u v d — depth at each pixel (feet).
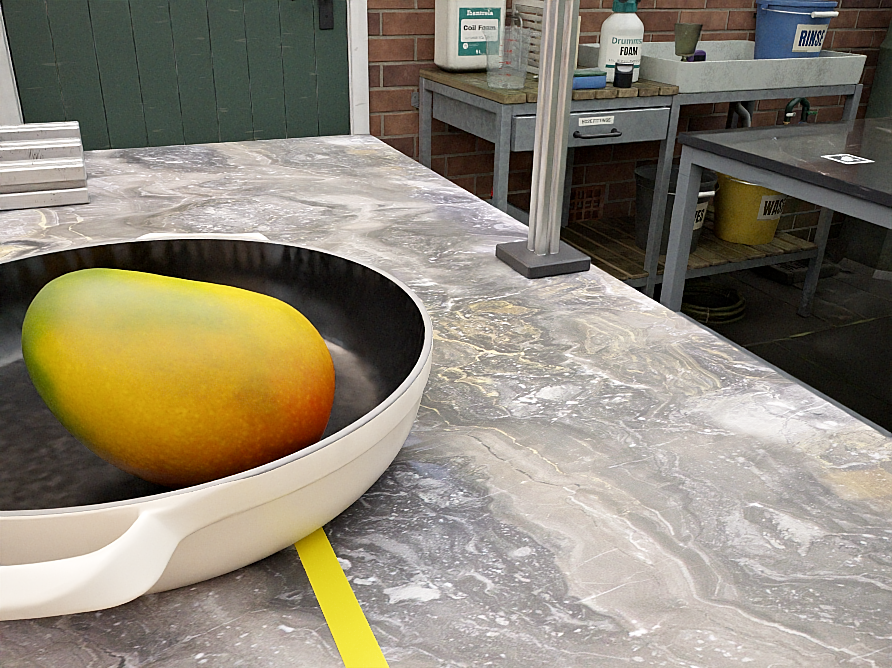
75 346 1.107
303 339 1.190
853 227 10.807
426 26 8.050
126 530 0.917
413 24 7.986
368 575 1.088
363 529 1.176
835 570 1.118
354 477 1.113
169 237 1.757
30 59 6.729
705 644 0.991
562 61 1.990
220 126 7.592
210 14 7.176
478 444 1.389
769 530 1.194
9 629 0.988
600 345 1.761
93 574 0.826
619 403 1.530
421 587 1.070
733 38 9.719
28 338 1.148
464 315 1.894
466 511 1.220
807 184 5.773
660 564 1.121
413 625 1.008
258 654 0.961
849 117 8.317
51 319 1.134
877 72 10.193
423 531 1.175
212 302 1.159
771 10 8.044
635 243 8.753
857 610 1.049
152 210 2.612
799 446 1.406
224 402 1.097
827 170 5.704
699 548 1.154
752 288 10.076
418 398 1.229
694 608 1.046
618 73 6.978
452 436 1.411
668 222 8.269
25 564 0.834
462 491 1.265
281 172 3.110
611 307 1.958
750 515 1.226
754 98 7.683
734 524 1.205
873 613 1.045
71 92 6.954
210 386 1.096
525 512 1.221
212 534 0.976
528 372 1.638
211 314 1.142
